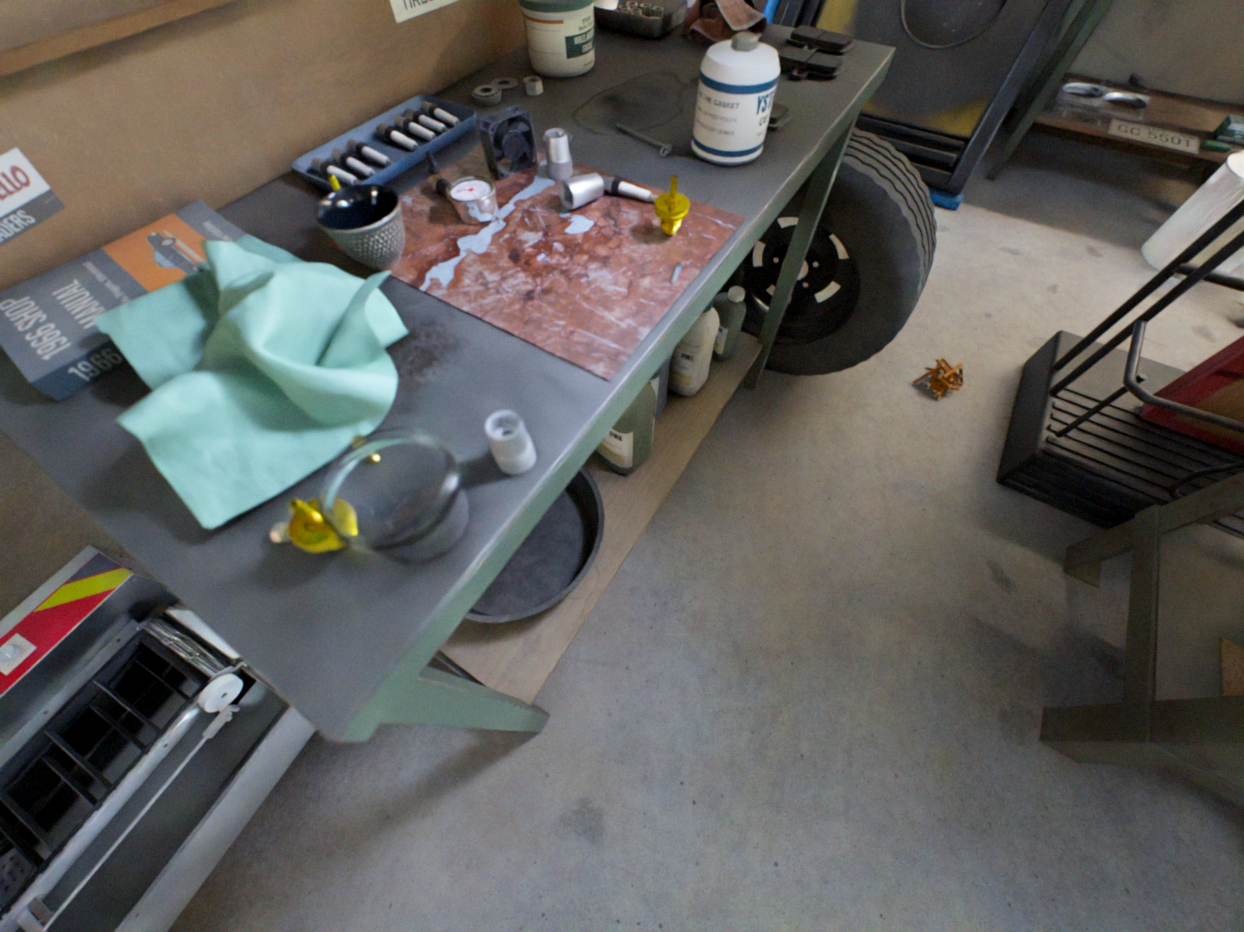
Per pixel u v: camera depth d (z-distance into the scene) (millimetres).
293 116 571
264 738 834
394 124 645
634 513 1082
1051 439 1222
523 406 392
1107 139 2285
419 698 392
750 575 1205
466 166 593
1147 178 2161
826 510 1298
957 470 1360
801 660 1097
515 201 550
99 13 416
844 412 1475
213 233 485
